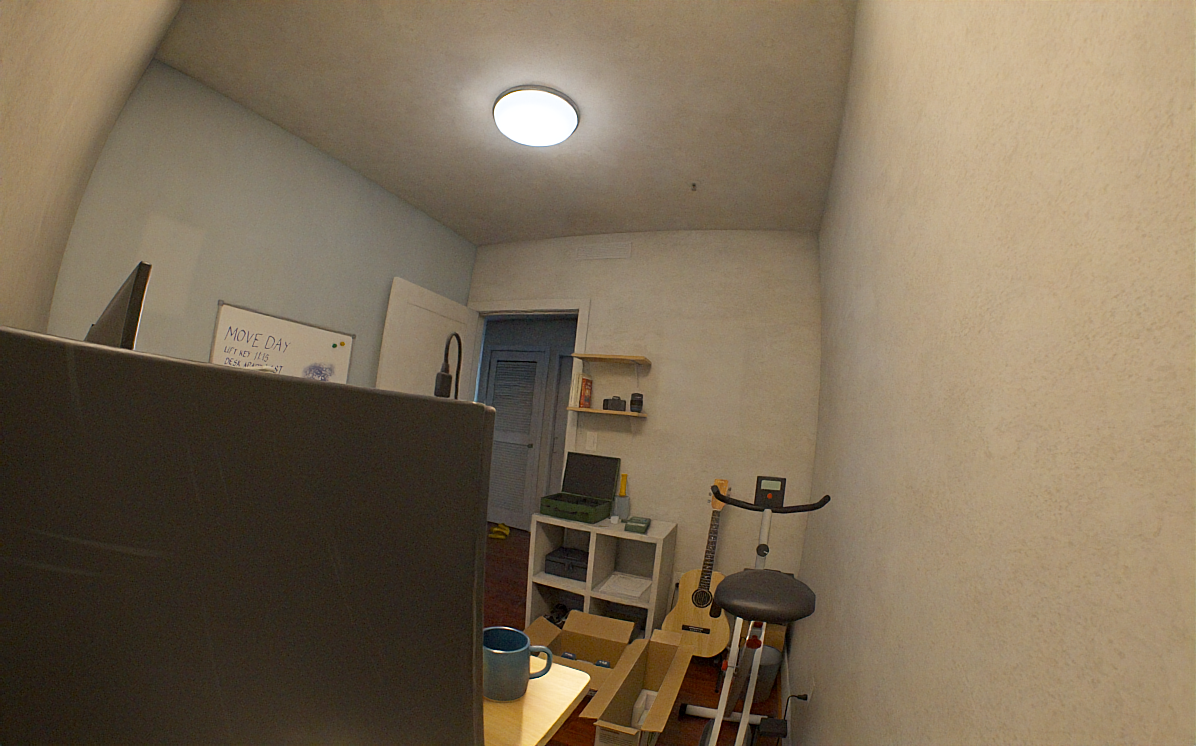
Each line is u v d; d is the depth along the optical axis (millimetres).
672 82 1313
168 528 110
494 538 4113
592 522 2214
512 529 4553
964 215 495
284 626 163
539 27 1069
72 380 69
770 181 1894
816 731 929
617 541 2540
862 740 588
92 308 758
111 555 79
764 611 804
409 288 2361
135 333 198
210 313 1311
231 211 1318
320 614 189
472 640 344
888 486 880
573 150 1837
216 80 970
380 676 227
